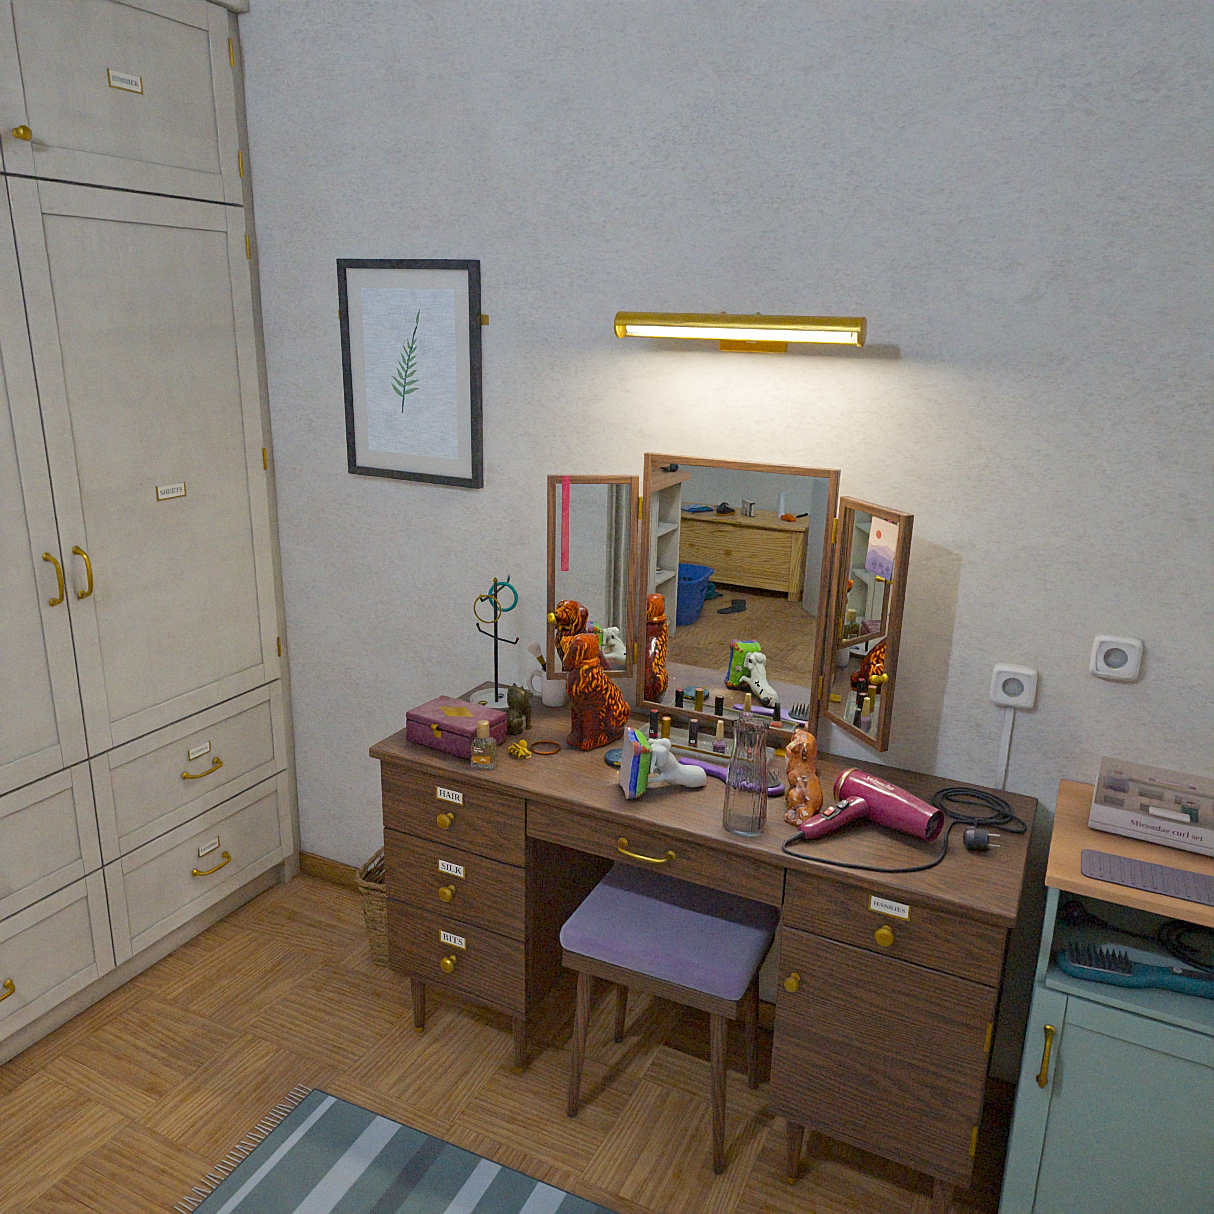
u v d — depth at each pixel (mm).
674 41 1974
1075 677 1932
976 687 2020
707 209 2025
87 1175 2005
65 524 2161
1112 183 1712
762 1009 2426
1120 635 1874
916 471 1968
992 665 1996
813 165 1915
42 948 2276
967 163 1800
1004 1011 2166
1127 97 1675
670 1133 2126
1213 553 1780
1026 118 1744
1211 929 1842
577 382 2248
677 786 2008
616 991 2334
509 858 2077
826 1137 2127
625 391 2202
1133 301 1740
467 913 2169
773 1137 2124
